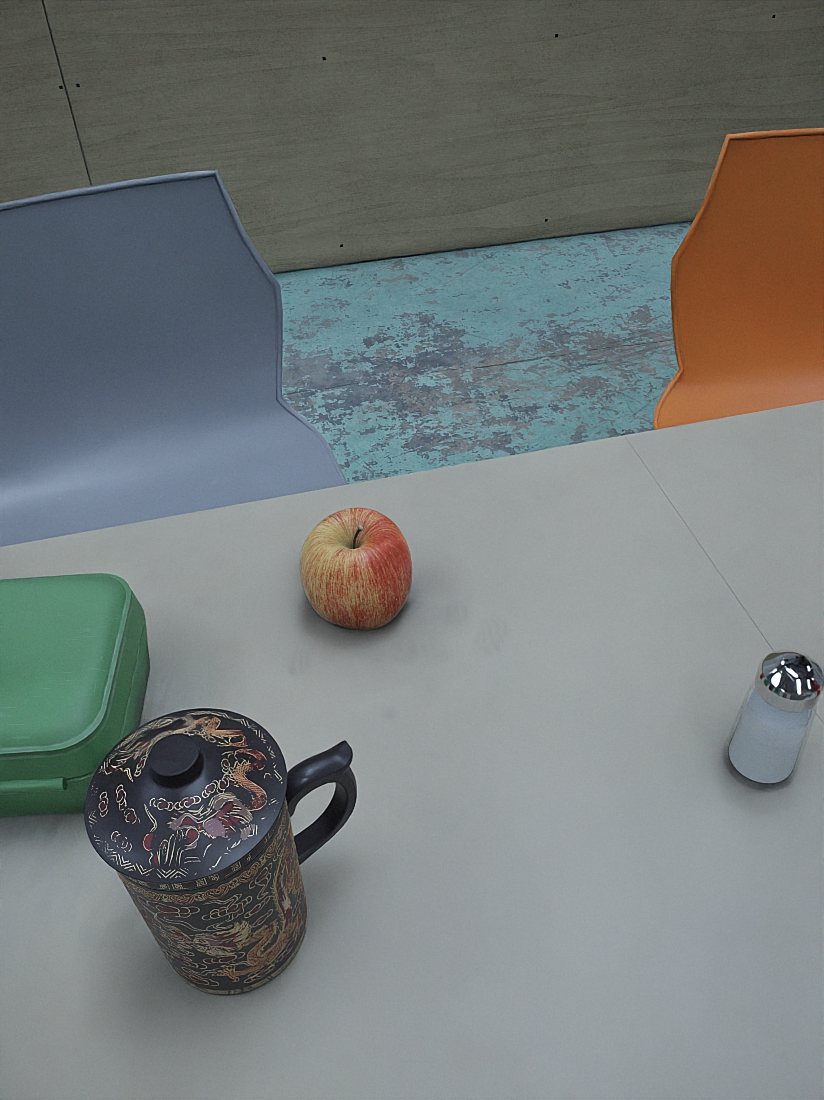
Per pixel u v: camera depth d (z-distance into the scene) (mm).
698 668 592
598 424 2046
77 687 506
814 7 2431
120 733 517
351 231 2600
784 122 2630
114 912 488
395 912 482
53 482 1199
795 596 634
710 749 547
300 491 1182
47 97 2224
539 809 523
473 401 2131
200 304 1176
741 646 604
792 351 1272
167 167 2388
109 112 2274
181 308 1174
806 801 519
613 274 2557
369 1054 432
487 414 2091
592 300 2454
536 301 2462
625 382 2163
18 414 1167
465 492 731
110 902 492
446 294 2511
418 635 623
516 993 450
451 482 740
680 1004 442
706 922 471
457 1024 440
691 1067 421
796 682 474
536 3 2297
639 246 2677
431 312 2442
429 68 2352
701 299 1223
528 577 659
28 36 2131
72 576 573
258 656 615
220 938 409
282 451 1239
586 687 585
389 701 583
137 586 668
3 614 549
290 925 445
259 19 2203
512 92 2431
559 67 2412
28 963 470
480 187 2587
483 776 540
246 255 1146
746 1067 420
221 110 2322
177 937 409
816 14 2444
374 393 2172
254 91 2308
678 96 2522
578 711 572
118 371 1196
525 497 723
